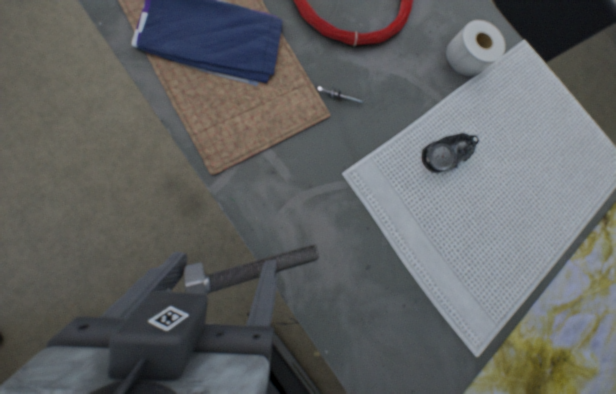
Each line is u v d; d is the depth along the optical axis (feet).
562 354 1.727
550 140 2.116
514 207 1.915
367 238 1.677
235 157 1.628
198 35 1.721
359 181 1.745
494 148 2.000
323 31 1.910
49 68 4.137
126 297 0.632
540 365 1.684
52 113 4.000
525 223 1.901
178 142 1.600
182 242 3.924
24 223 3.626
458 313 1.666
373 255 1.659
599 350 1.781
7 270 3.478
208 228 4.032
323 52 1.927
